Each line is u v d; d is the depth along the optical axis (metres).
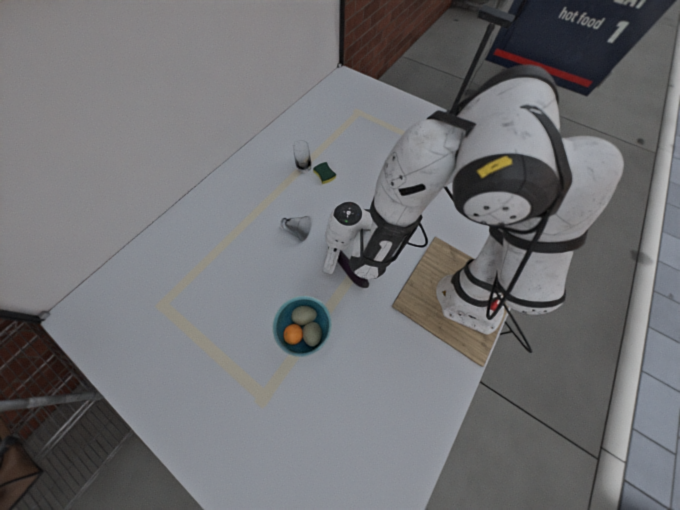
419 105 1.273
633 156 2.094
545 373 1.406
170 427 0.703
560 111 2.321
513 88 0.297
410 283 0.866
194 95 0.852
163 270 0.897
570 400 1.351
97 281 0.879
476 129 0.302
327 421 0.711
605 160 0.287
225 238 0.952
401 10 2.181
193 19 0.732
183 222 0.980
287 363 0.773
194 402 0.728
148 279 0.883
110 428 1.289
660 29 2.950
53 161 0.647
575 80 1.185
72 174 0.694
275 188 1.050
